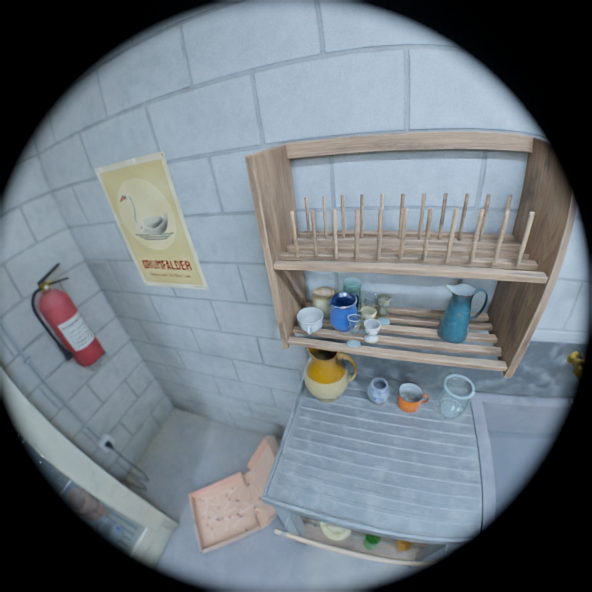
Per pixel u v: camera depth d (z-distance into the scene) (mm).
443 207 634
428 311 872
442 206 635
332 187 770
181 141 825
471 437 865
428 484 770
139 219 1077
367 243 749
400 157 665
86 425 1394
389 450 887
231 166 827
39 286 1090
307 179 778
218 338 1377
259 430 1865
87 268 1399
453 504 703
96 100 816
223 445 1842
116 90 777
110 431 1576
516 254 578
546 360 827
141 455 1819
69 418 1314
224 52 636
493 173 607
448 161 631
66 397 1303
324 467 870
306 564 1196
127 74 734
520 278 506
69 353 1233
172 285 1249
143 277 1288
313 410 1065
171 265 1173
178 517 1455
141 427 1822
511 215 645
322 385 977
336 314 793
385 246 690
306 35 564
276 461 898
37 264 1139
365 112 630
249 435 1886
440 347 738
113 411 1599
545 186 481
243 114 722
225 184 869
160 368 1811
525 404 911
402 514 711
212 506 1499
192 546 1310
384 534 674
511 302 654
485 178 621
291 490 824
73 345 1225
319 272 950
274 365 1356
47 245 1177
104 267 1355
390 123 627
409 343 768
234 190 872
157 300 1360
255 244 969
